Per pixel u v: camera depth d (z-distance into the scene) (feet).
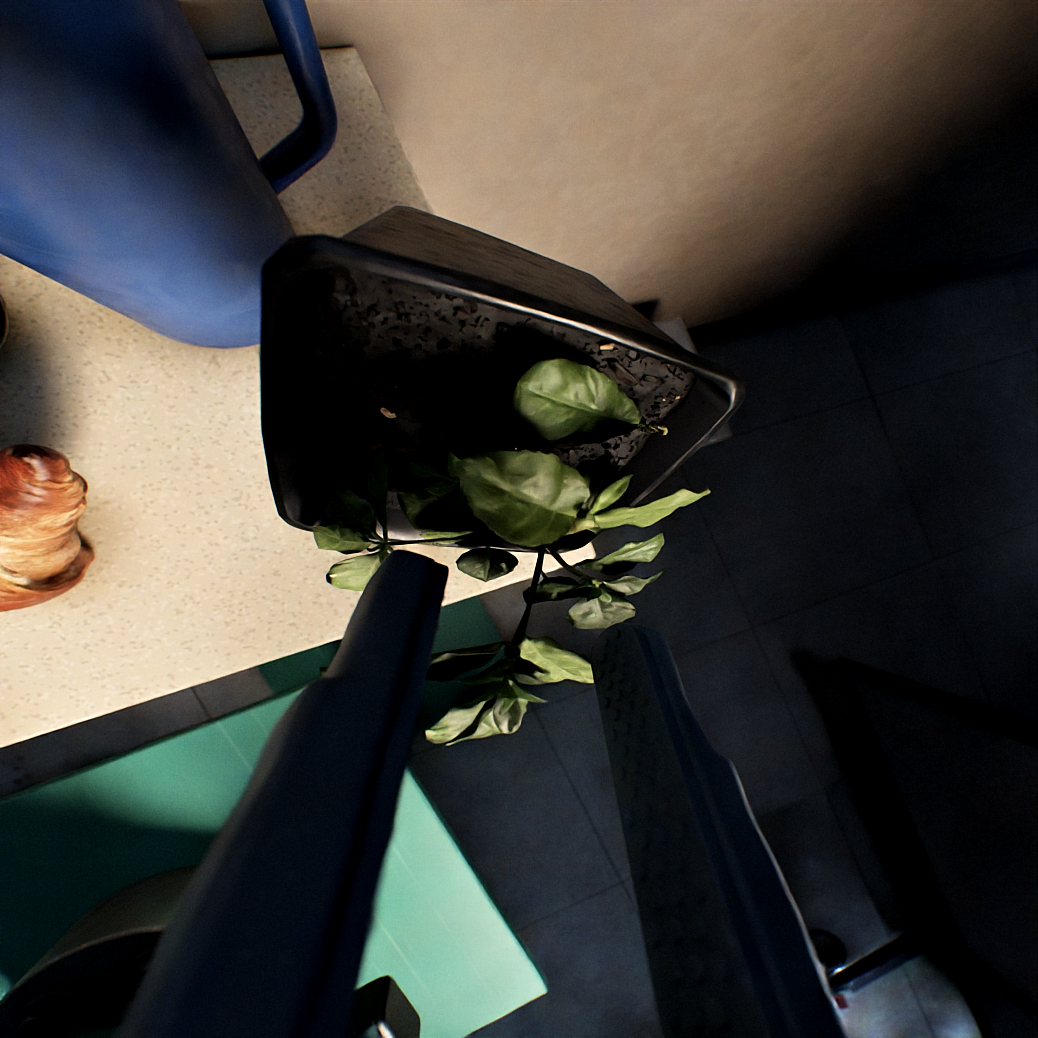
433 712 3.215
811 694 3.864
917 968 4.140
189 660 0.801
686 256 2.096
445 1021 0.991
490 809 3.355
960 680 4.167
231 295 0.651
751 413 3.701
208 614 0.805
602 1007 3.557
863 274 3.154
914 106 1.494
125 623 0.781
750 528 3.720
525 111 1.088
